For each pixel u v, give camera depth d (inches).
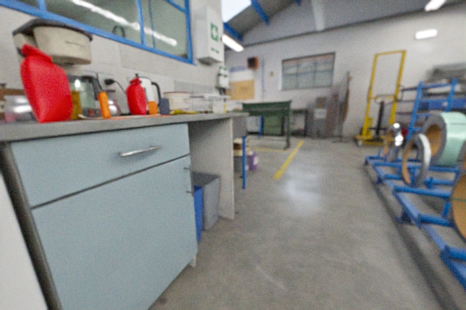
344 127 225.86
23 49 17.47
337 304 34.80
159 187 30.97
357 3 195.39
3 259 15.55
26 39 27.14
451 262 36.24
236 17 214.26
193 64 70.04
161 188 31.38
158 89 47.29
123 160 24.92
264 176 101.57
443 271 40.98
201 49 70.16
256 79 262.61
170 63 60.59
